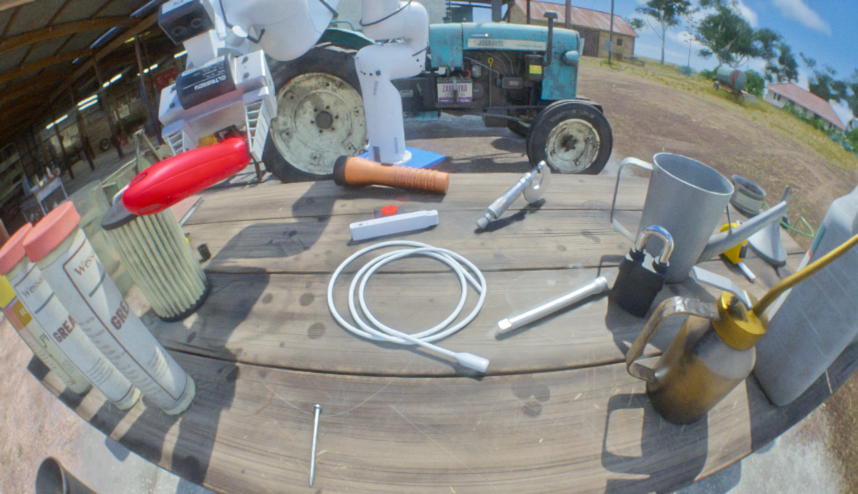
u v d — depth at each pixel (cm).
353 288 38.3
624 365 27.7
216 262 44.1
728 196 26.4
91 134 714.9
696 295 33.7
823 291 13.8
